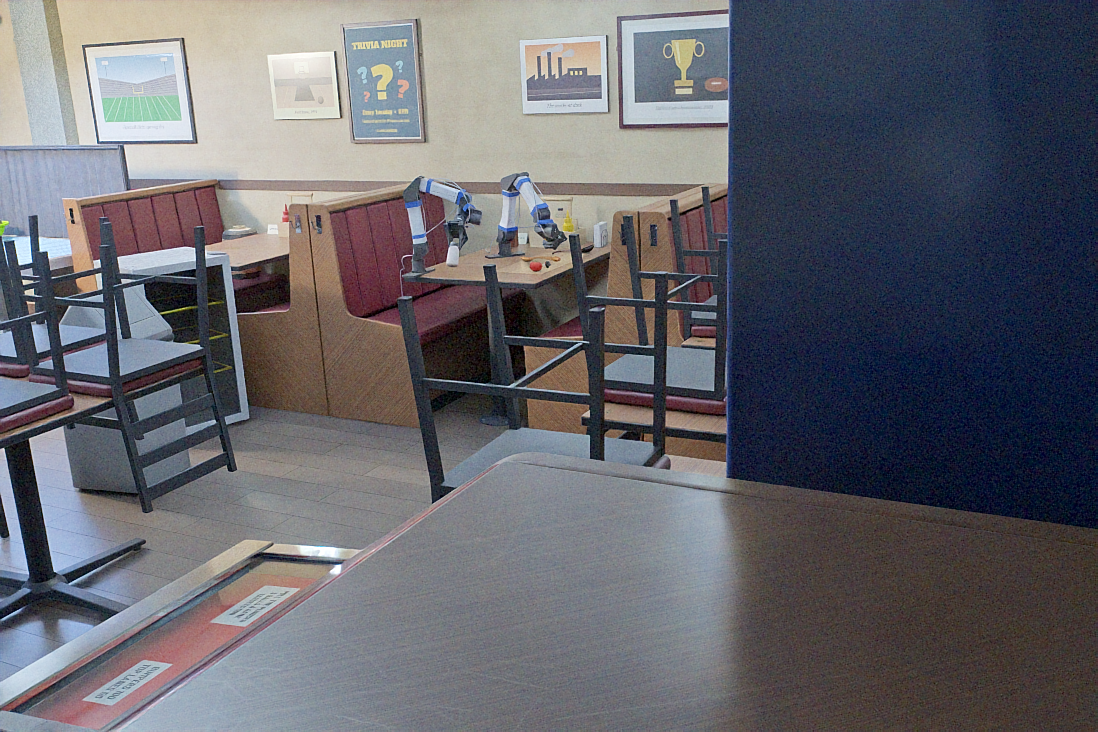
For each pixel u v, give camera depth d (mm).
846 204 592
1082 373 559
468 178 5896
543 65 5490
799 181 600
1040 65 530
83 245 5819
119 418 3183
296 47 6190
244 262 5477
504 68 5617
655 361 2326
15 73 7321
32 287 3453
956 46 545
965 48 544
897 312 595
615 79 5352
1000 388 580
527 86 5564
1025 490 589
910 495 619
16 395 3006
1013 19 530
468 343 5459
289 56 6207
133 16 6696
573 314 5822
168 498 4364
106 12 6791
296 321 5261
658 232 4258
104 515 4220
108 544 3950
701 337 3579
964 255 571
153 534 4020
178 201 6457
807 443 640
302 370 5329
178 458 4601
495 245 5660
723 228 5033
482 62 5666
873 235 589
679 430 2704
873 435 620
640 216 4275
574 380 4620
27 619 3415
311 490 4382
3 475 4711
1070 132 532
